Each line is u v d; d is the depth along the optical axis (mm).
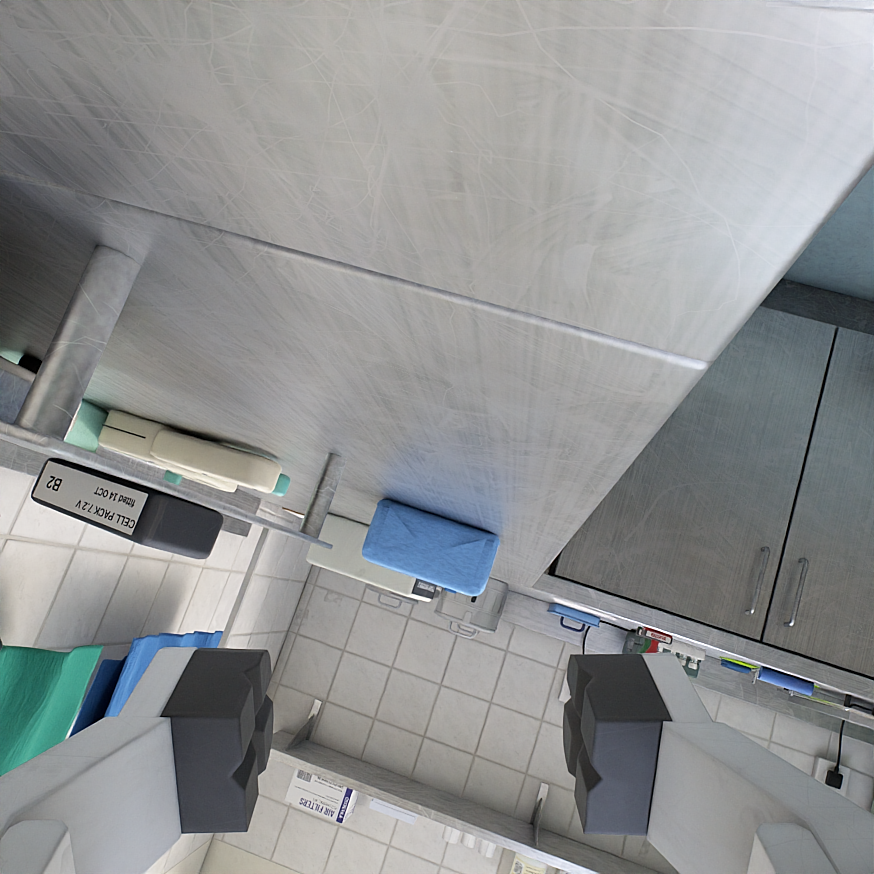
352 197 140
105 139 151
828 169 93
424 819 2112
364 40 97
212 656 101
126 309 291
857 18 72
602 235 125
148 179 163
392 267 166
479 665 2193
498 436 295
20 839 70
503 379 220
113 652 1272
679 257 123
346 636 2243
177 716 89
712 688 2108
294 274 191
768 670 1586
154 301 264
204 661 100
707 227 113
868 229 1528
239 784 93
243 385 368
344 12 93
